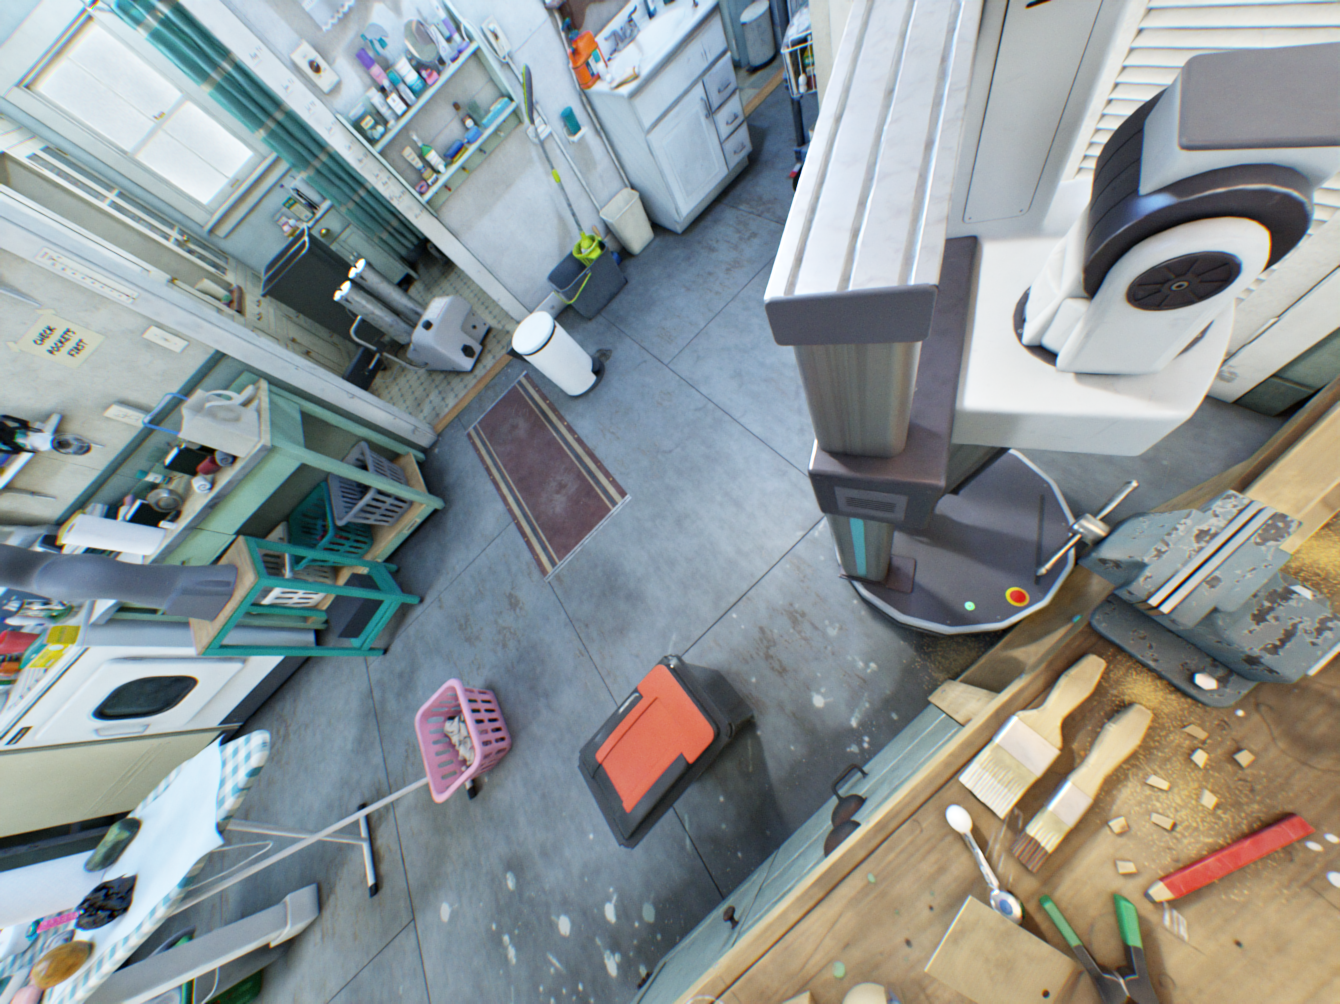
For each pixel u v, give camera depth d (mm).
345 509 2351
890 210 269
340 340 3911
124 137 2930
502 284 2504
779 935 499
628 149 2270
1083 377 422
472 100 1937
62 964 967
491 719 1793
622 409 2217
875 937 465
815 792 1258
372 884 1735
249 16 1470
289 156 2796
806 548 1543
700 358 2125
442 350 2773
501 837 1606
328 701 2302
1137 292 320
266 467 1844
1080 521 482
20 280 1525
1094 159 1047
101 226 2665
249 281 3403
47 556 1388
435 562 2373
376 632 2159
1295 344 998
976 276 510
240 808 2268
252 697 2418
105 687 1867
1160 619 393
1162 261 296
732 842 1296
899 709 1250
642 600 1741
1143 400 394
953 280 510
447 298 2788
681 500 1848
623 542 1891
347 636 2118
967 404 458
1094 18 334
